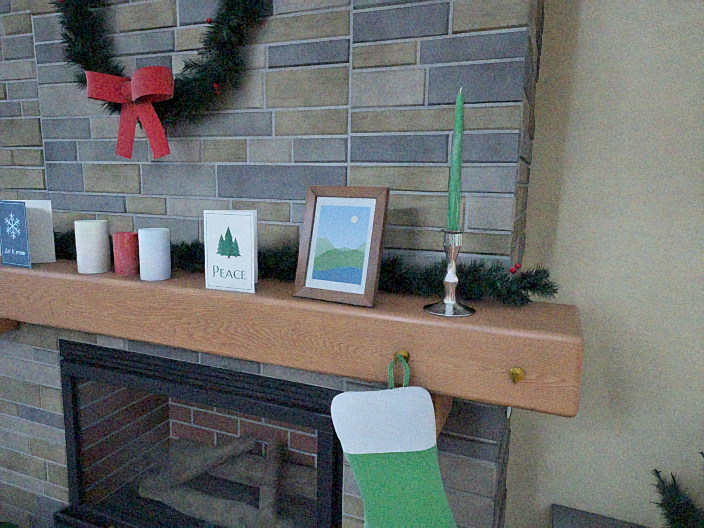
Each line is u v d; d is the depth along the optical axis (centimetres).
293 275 108.8
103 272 114.3
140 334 105.3
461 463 106.2
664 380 130.0
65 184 138.7
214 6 112.8
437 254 102.1
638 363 131.7
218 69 104.7
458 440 105.6
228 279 98.0
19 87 140.0
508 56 91.6
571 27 126.6
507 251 96.2
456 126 80.5
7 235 119.8
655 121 122.7
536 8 99.9
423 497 80.5
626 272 129.7
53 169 139.6
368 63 101.3
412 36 97.5
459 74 94.8
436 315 82.5
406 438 80.1
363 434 82.9
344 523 119.4
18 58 138.4
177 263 116.7
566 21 126.8
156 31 120.3
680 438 130.6
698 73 118.2
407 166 101.6
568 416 75.0
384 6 99.0
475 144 95.8
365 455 83.5
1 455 166.9
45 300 114.8
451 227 82.7
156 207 127.6
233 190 117.9
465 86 94.7
